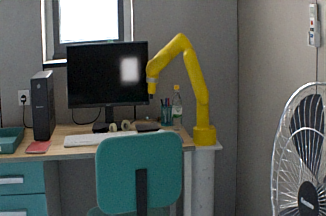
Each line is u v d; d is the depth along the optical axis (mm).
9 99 2814
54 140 2485
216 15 2832
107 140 1846
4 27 2725
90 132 2619
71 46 2628
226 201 3075
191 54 2409
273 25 2202
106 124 2728
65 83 2829
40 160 2228
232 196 3072
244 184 2874
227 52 2883
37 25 2745
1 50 2750
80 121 2883
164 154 1925
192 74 2421
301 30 1845
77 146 2356
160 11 2798
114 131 2521
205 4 2813
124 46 2631
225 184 3051
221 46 2873
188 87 2904
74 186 2959
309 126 897
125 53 2636
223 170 3030
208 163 2569
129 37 3000
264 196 2467
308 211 857
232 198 3075
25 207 2291
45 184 2302
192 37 2846
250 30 2603
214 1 2814
